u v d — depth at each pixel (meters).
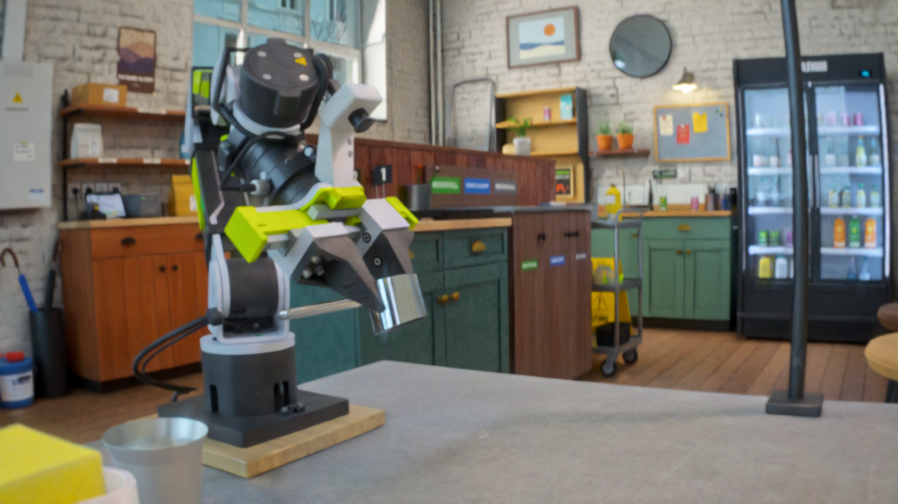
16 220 3.498
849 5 4.755
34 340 3.454
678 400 0.785
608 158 5.952
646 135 5.757
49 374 3.470
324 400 0.714
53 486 0.251
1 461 0.253
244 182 0.748
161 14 4.266
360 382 0.922
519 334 3.154
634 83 5.772
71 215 3.804
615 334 3.880
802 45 4.997
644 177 5.796
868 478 0.503
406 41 6.510
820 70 4.386
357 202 0.550
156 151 4.309
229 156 0.555
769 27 5.126
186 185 4.212
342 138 0.541
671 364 4.181
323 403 0.702
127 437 0.480
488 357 2.945
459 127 6.712
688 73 5.497
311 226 0.496
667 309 5.320
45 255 3.663
